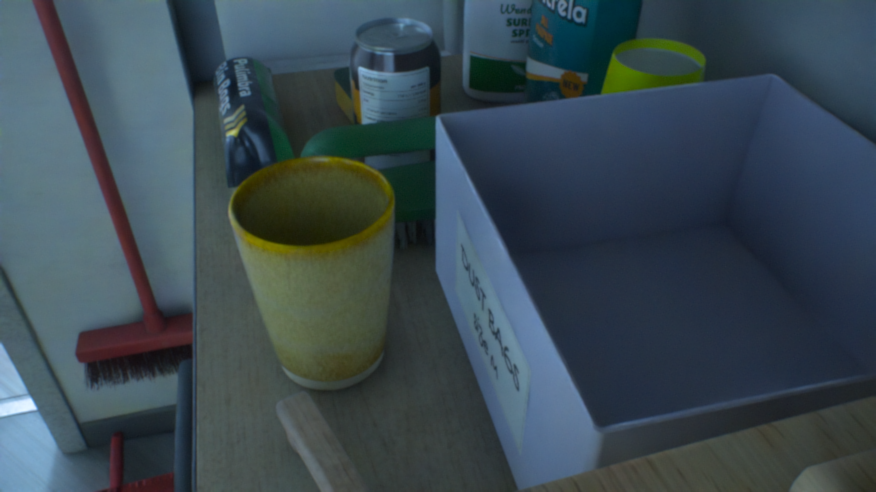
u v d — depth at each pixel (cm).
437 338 43.0
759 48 51.8
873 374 25.7
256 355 42.0
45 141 109.5
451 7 107.8
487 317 35.4
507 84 64.9
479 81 65.2
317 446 33.8
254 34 107.5
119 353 127.2
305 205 39.6
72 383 139.7
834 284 42.1
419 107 50.7
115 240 122.9
